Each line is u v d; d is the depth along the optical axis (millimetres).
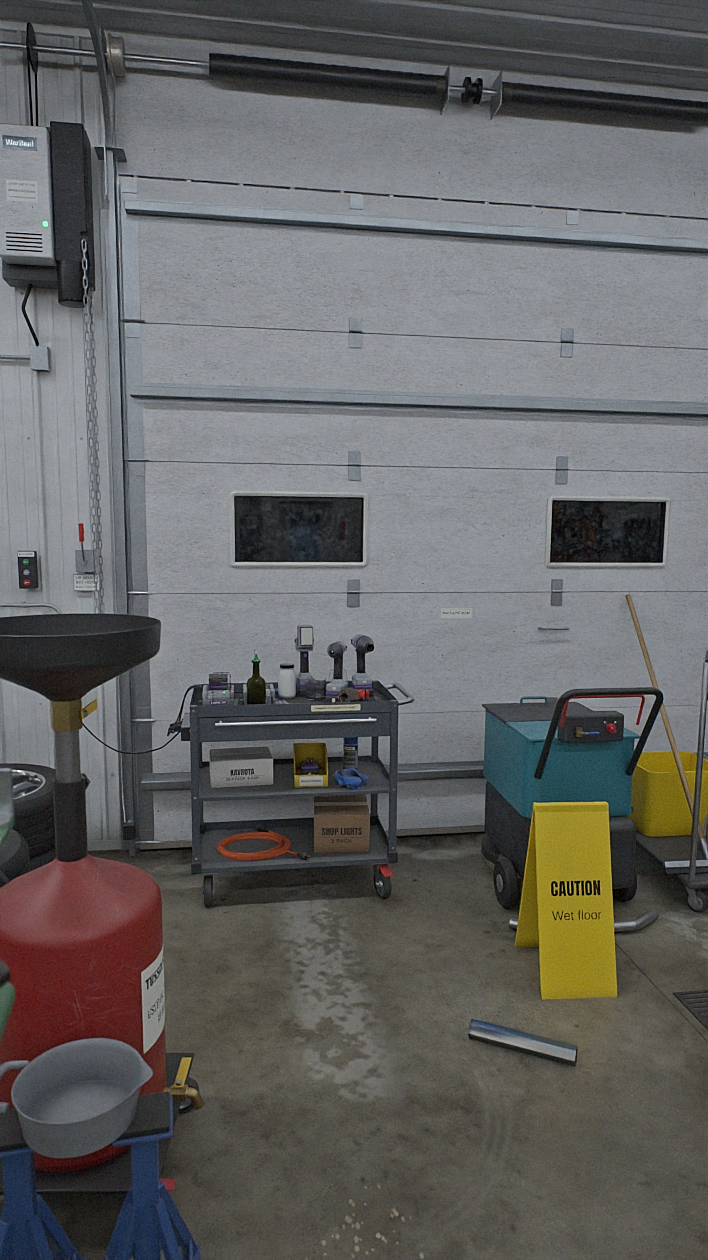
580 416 3894
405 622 3899
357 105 3596
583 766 3152
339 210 3595
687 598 4116
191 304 3551
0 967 1006
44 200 3240
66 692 1737
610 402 3908
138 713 3751
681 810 3699
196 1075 2289
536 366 3831
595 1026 2530
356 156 3624
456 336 3752
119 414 3534
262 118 3541
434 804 4051
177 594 3711
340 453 3741
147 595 3685
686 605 4120
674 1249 1747
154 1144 1551
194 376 3594
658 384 3938
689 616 4131
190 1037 2459
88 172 3379
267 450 3687
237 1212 1832
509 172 3740
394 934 3095
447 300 3723
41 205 3241
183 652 3751
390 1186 1908
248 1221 1808
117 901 1790
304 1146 2029
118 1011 1760
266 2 3226
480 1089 2241
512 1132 2082
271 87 3530
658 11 3261
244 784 3368
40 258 3281
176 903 3335
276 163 3576
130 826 3702
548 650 4035
